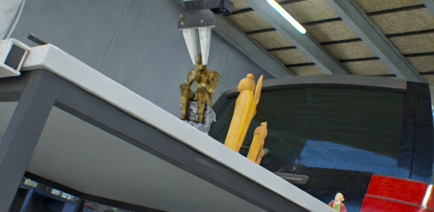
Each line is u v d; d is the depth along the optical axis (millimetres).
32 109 686
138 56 7572
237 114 1317
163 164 1140
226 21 8381
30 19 6432
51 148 1463
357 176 2152
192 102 1547
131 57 7485
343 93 2722
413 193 2002
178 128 855
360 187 2101
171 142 857
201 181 1201
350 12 6813
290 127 3696
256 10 7246
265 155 2550
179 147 870
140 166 1271
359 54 8189
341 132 3486
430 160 2078
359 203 2048
